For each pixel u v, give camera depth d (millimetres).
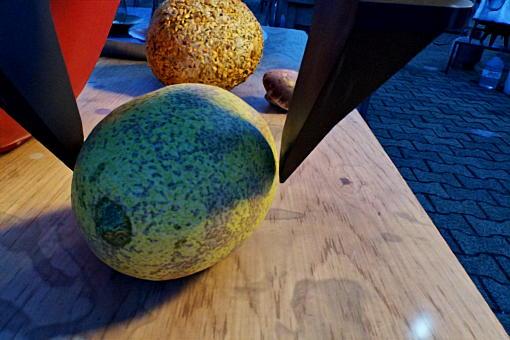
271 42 694
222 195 133
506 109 3454
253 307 158
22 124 131
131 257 130
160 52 356
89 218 131
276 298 164
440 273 190
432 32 97
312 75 127
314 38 134
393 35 98
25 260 168
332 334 151
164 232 125
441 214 1769
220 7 357
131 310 151
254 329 149
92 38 226
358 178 268
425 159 2297
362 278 181
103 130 135
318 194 243
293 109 146
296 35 794
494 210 1848
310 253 192
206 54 348
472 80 4365
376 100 3266
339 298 168
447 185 2026
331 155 297
